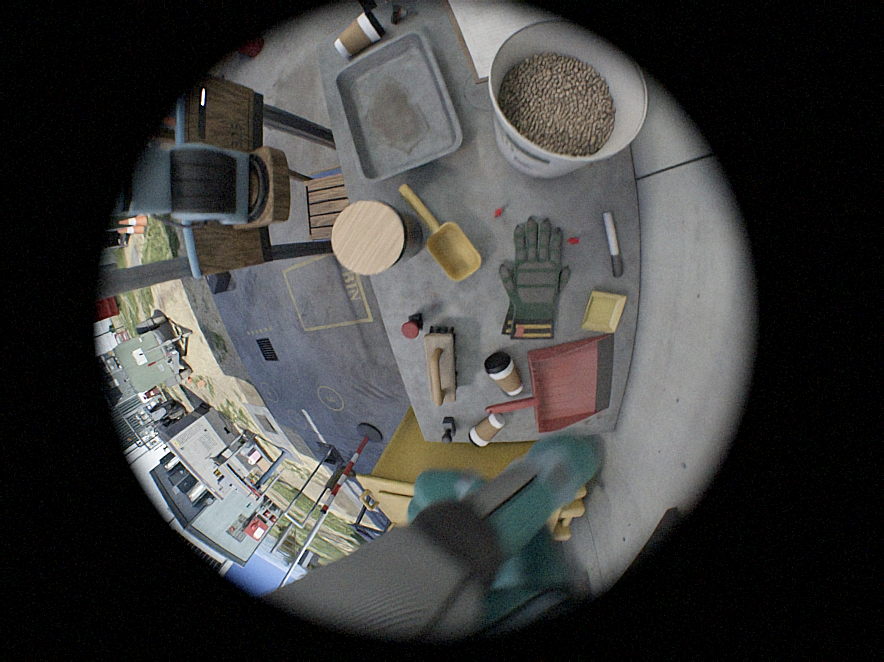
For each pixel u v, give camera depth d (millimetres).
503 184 363
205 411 3534
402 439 809
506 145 277
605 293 364
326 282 1554
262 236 461
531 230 363
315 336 1789
